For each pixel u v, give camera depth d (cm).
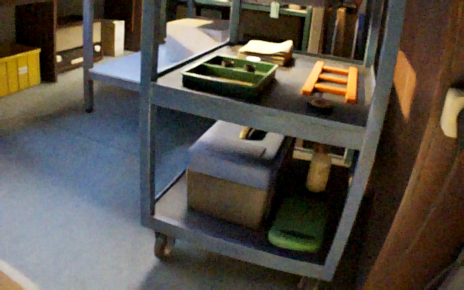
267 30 275.2
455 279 48.6
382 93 57.7
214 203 84.4
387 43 55.9
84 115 172.4
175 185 98.1
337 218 87.3
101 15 307.9
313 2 127.6
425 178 54.5
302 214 84.8
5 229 84.8
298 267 70.7
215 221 84.2
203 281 81.6
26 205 98.7
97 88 211.2
